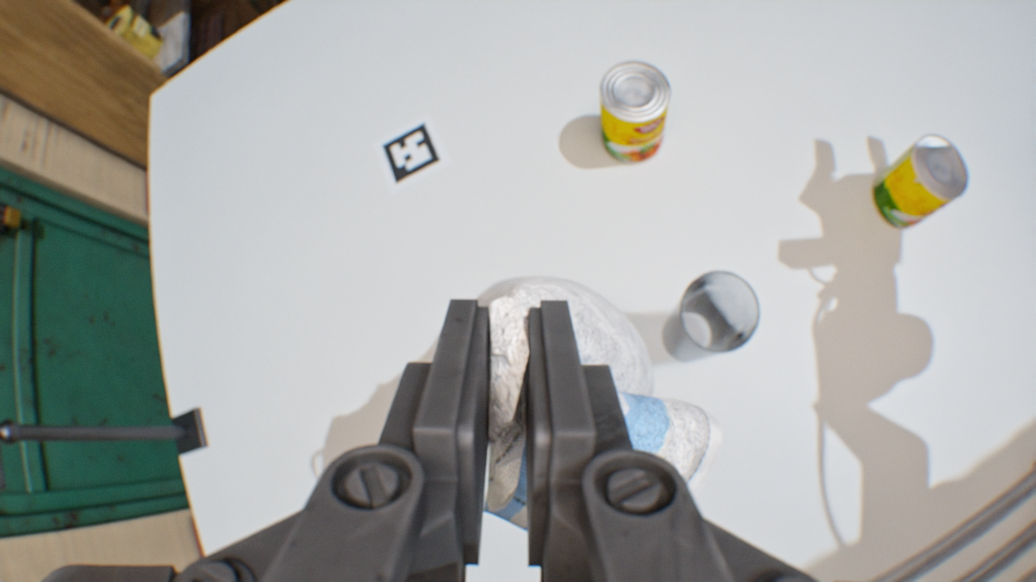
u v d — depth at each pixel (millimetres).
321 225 638
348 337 594
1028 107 434
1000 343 403
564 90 597
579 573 53
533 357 73
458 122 622
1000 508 349
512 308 91
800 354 470
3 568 489
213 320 651
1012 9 458
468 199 595
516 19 639
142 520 836
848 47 520
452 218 594
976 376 407
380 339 583
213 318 652
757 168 521
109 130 1020
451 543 56
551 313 84
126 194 1131
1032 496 350
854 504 420
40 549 577
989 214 433
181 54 947
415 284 587
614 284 533
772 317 485
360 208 628
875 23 516
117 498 837
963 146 457
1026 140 429
